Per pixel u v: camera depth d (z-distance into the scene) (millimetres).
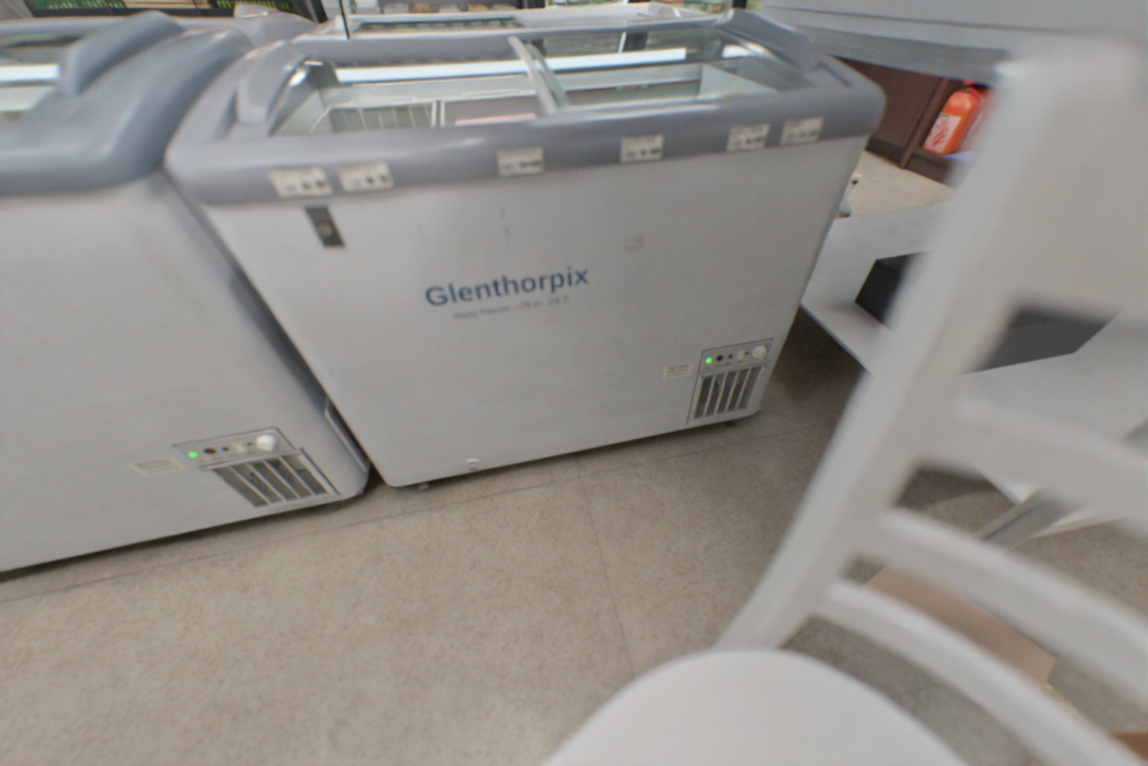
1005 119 181
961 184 200
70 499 842
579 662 830
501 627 877
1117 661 258
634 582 935
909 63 820
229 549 1013
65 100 558
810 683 421
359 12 2438
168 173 600
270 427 827
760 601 418
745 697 413
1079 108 162
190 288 625
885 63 864
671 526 1027
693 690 417
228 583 958
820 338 1517
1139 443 622
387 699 797
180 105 645
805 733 394
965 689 332
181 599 938
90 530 911
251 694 812
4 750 774
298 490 1041
